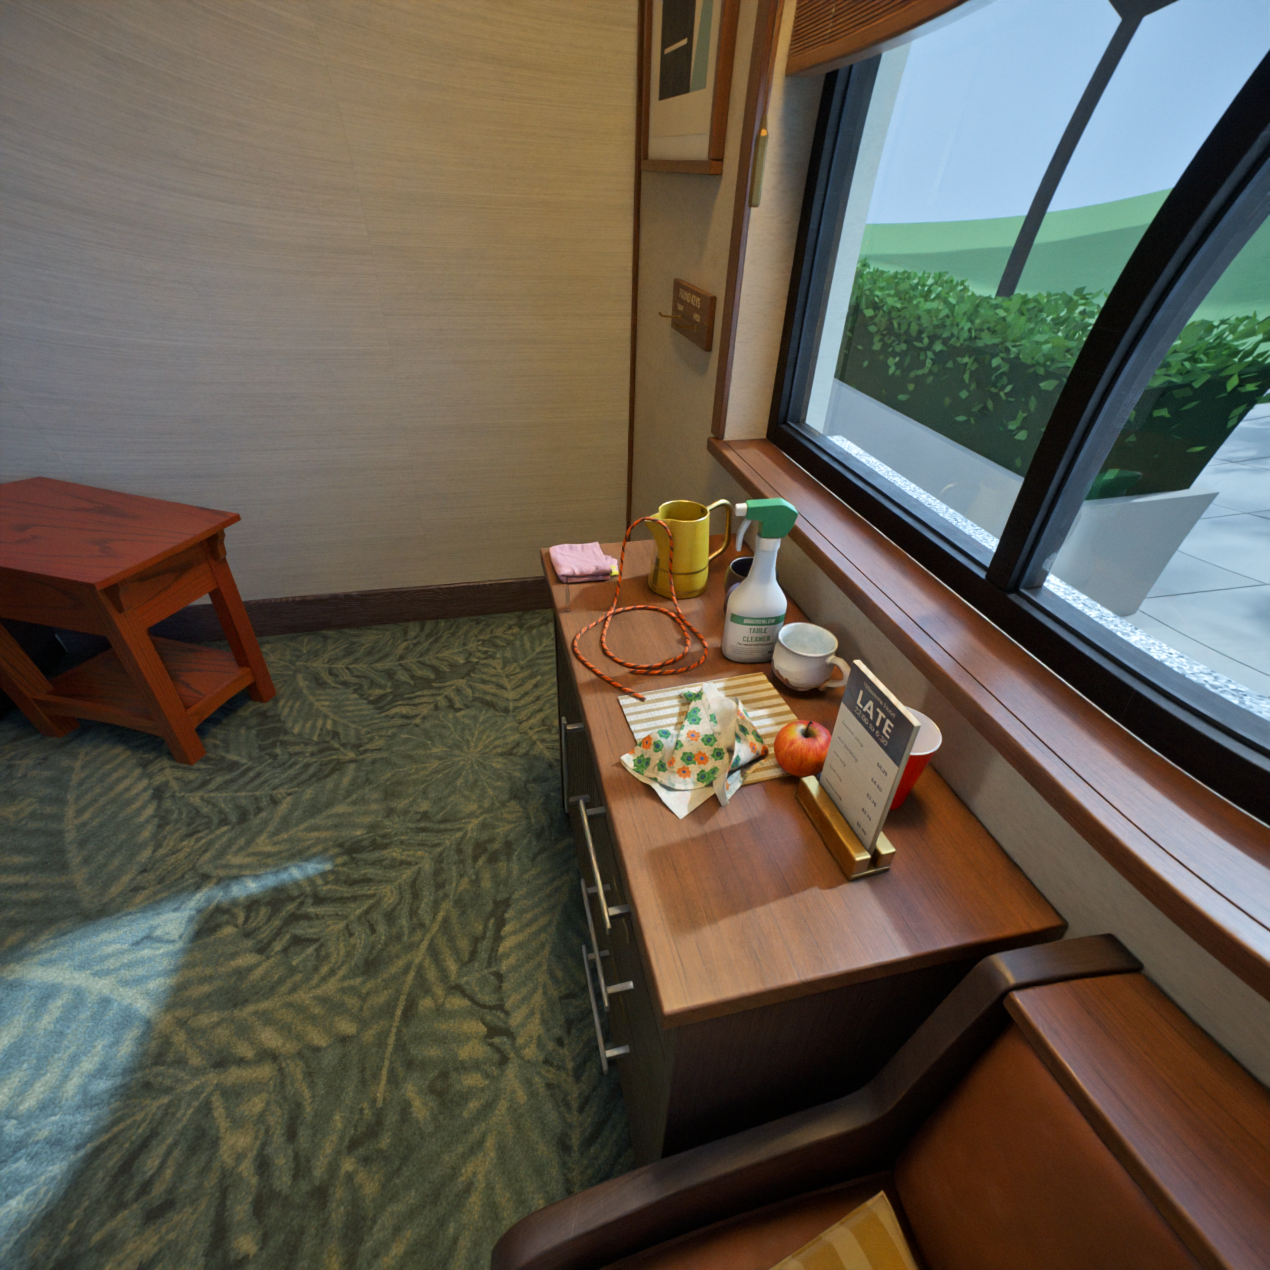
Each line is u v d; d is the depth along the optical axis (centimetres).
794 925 68.8
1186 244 66.4
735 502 145.5
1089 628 80.7
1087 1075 56.7
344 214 178.3
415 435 213.5
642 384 210.0
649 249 187.0
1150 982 63.2
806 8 107.9
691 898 70.8
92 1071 130.9
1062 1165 58.0
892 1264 68.8
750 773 84.9
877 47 93.4
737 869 73.9
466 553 240.9
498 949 147.1
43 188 169.8
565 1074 127.7
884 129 122.3
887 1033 77.6
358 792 182.1
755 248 127.4
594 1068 128.7
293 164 171.8
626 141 183.3
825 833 76.6
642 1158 100.3
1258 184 65.4
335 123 169.6
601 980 91.5
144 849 166.5
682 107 147.8
